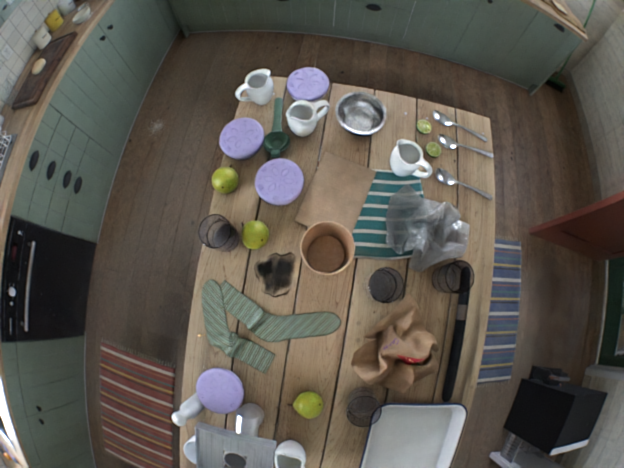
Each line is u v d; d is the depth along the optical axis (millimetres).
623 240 1195
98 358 1526
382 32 1787
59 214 1212
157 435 1435
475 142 840
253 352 720
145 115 1848
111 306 1597
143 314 1595
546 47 1372
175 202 1726
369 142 910
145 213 1712
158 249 1671
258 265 764
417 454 663
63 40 923
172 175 1759
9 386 701
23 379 837
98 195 1544
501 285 1637
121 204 1722
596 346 1539
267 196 728
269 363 715
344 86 869
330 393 704
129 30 1355
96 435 1401
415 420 685
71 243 1328
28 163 912
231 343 708
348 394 704
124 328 1574
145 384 1503
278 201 726
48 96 896
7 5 342
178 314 1601
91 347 1538
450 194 806
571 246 1615
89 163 1400
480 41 1601
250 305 743
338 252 765
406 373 677
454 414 681
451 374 685
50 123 1001
